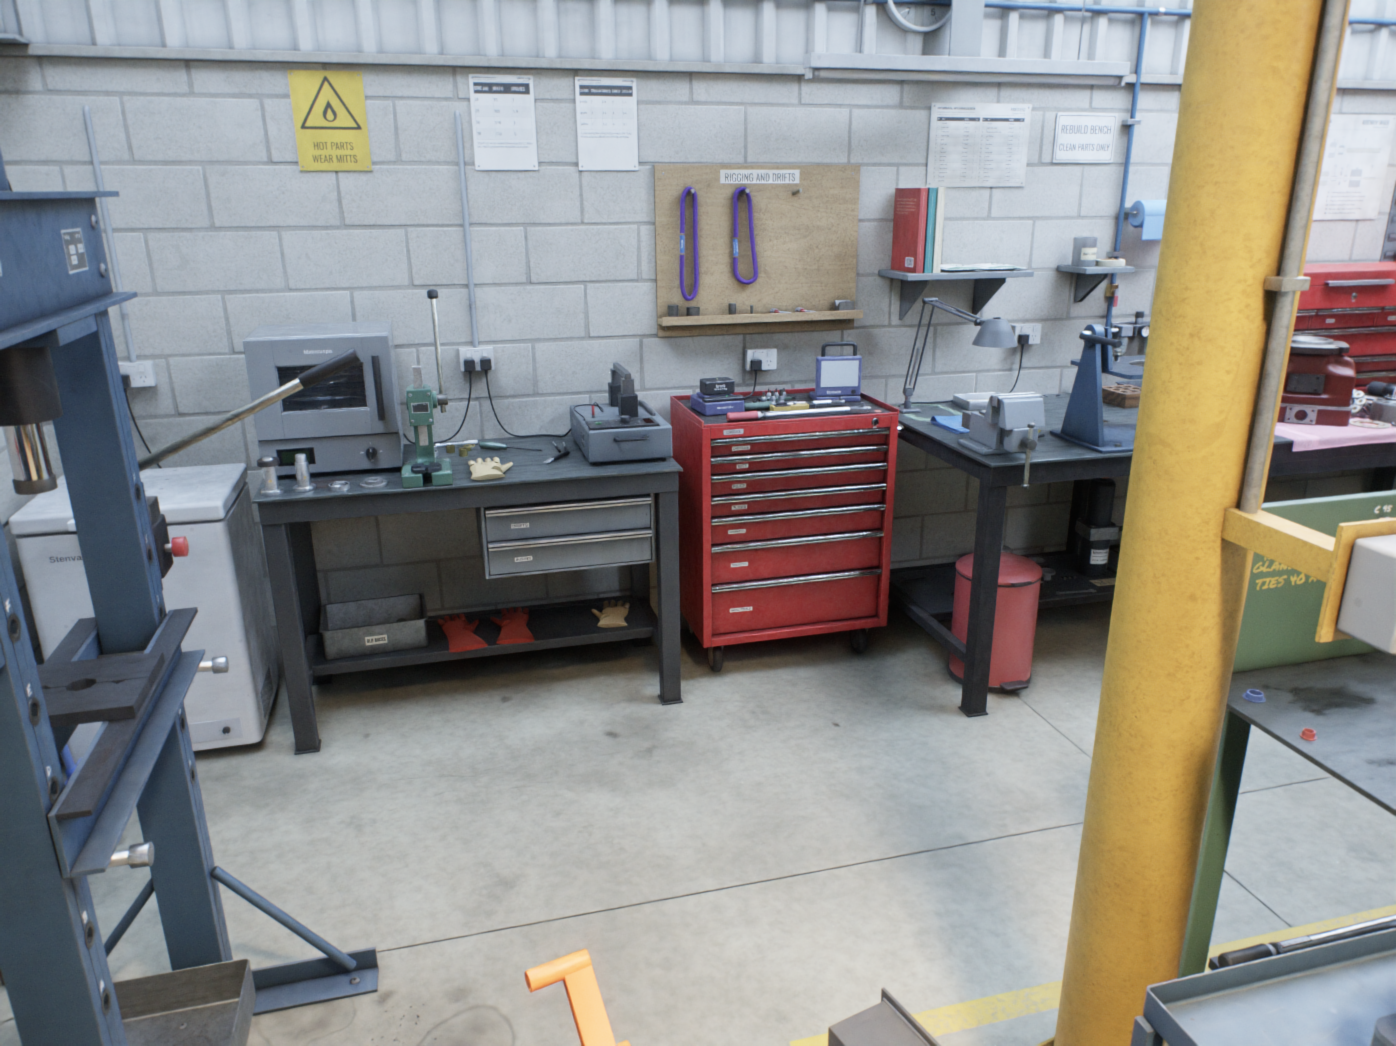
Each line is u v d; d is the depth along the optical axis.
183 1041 1.982
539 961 2.383
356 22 3.201
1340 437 3.494
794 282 3.821
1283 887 2.622
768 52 3.540
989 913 2.534
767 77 3.584
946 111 3.787
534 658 3.923
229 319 3.367
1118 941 1.563
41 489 1.521
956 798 3.011
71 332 1.460
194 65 3.123
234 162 3.232
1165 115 4.034
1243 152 1.194
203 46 3.117
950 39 3.589
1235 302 1.243
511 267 3.553
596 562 3.357
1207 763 1.462
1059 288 4.147
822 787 3.069
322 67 3.216
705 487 3.472
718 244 3.701
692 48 3.492
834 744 3.306
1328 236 4.414
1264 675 1.966
